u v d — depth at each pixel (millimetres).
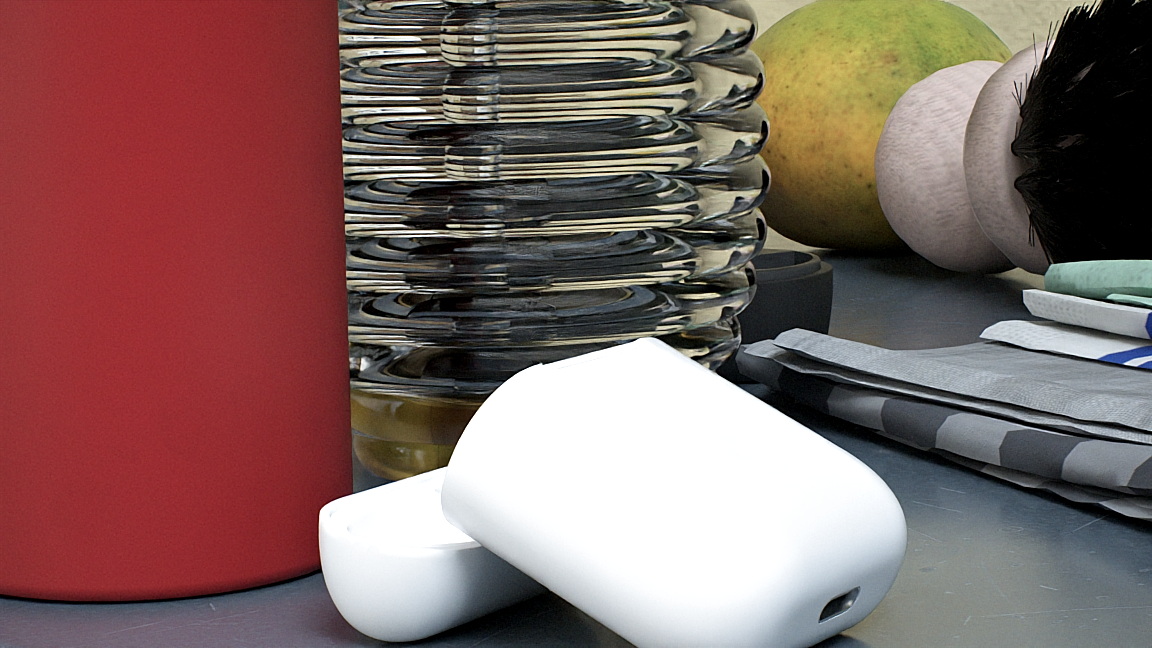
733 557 296
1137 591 342
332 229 361
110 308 342
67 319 343
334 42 361
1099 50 579
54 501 347
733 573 296
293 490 356
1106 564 356
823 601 306
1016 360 469
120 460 345
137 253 342
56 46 338
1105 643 317
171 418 345
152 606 347
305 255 355
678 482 302
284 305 352
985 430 414
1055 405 416
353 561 319
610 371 321
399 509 337
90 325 343
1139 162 583
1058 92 577
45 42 338
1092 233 607
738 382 509
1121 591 342
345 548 319
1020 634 322
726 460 309
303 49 352
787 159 686
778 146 687
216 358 347
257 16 345
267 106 347
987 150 605
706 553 296
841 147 678
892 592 344
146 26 338
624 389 317
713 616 296
